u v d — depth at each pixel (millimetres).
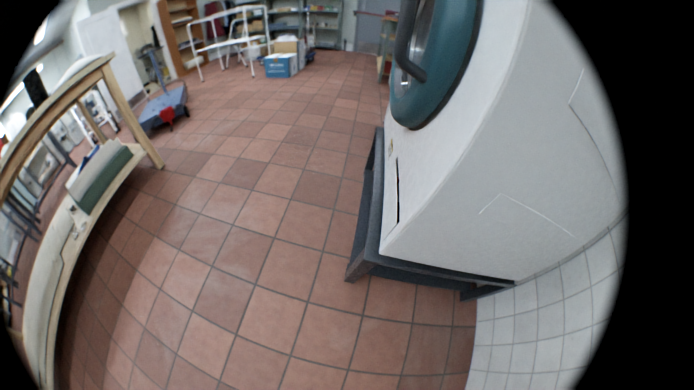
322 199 864
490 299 470
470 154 141
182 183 947
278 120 1272
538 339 157
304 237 759
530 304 257
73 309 430
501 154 120
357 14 2465
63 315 370
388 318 568
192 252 717
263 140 1132
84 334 376
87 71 272
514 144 103
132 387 320
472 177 161
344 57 2711
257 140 1135
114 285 586
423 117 231
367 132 1181
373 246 438
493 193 161
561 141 57
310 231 774
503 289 359
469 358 414
